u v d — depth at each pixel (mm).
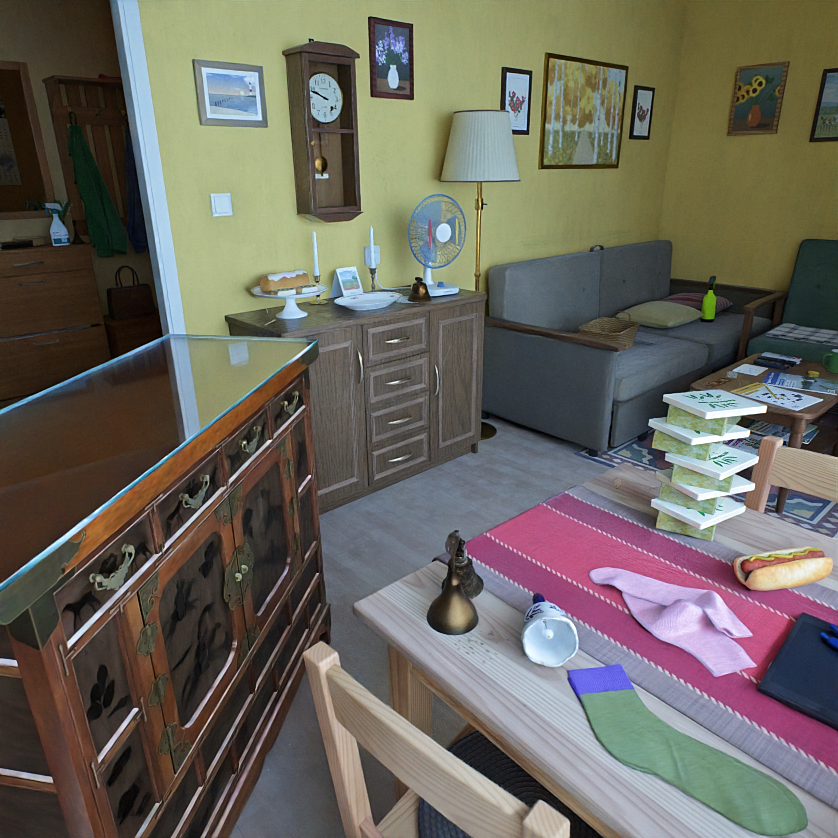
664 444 1096
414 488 2898
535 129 3500
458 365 2948
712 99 4194
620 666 821
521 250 3694
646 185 4409
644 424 3275
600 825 728
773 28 3845
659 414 3365
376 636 1982
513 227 3593
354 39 2621
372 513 2692
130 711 963
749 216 4208
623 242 4405
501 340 3418
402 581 1006
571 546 1091
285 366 1445
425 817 935
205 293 2482
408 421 2823
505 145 2868
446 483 2941
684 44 4235
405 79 2822
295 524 1608
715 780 669
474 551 1078
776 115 3932
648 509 1208
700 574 1012
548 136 3563
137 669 963
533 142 3517
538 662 826
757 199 4147
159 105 2192
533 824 527
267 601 1465
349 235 2862
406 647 870
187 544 1088
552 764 696
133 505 908
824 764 689
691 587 981
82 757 852
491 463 3135
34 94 3760
